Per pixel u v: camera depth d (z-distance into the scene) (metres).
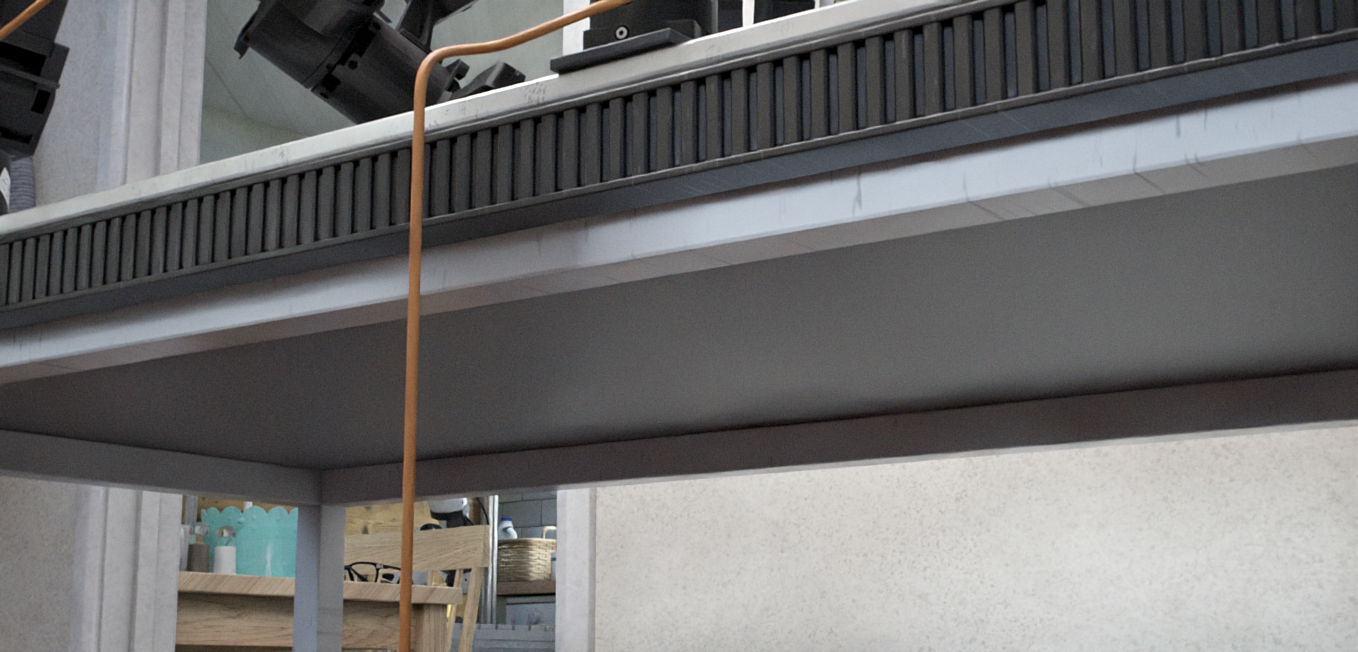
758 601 1.794
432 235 0.814
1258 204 0.833
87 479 1.637
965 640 1.648
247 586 2.792
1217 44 0.597
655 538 1.885
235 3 5.122
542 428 1.570
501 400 1.413
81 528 2.482
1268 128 0.621
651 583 1.880
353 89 0.980
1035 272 0.971
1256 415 1.306
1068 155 0.664
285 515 3.006
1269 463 1.500
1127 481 1.574
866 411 1.473
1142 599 1.551
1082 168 0.660
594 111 0.751
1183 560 1.533
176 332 0.956
